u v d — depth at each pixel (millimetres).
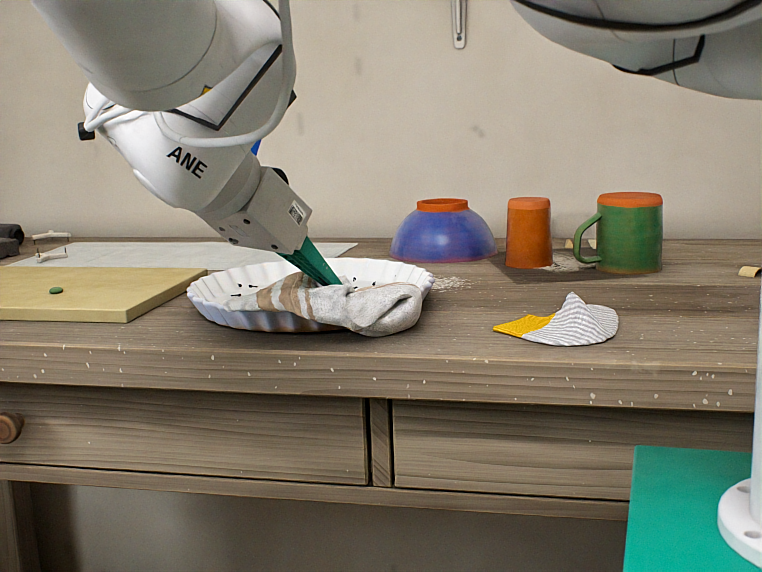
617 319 981
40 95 1639
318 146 1551
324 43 1513
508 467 944
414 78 1494
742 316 994
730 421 887
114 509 1788
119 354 967
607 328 948
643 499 543
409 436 960
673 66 491
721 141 1416
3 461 1075
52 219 1685
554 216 1493
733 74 483
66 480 1063
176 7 464
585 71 1436
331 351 920
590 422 916
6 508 1720
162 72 507
